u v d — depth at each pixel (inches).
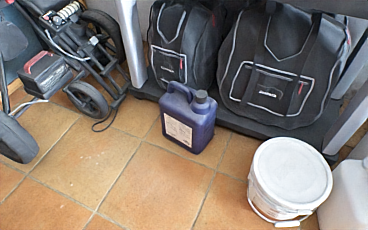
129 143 41.27
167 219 33.68
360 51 35.87
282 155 30.62
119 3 33.08
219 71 37.57
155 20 33.88
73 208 34.63
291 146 31.41
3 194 35.94
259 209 32.45
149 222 33.44
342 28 29.60
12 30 36.92
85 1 58.46
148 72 47.99
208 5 34.75
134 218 33.77
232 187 36.45
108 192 36.14
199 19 33.31
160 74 39.78
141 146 40.90
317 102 32.73
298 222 31.15
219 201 35.17
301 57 29.44
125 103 46.78
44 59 37.91
